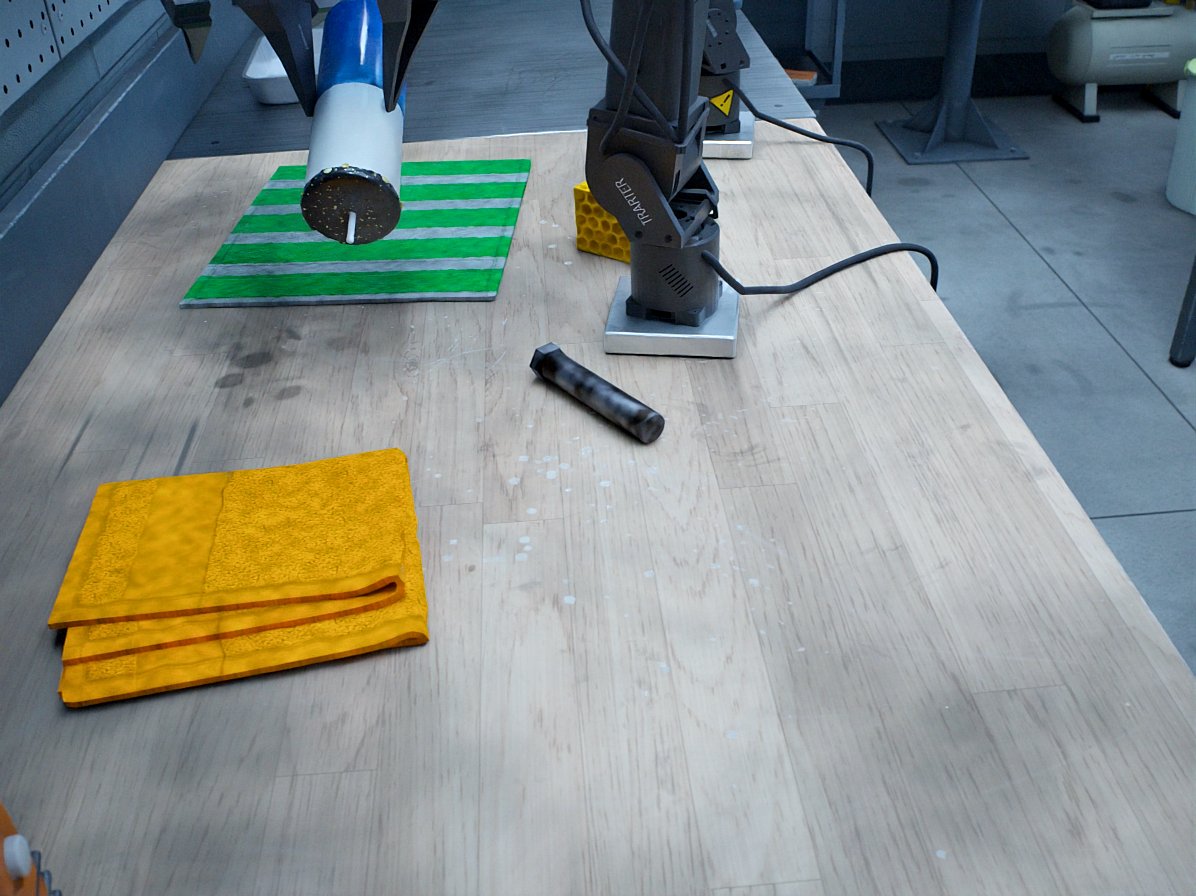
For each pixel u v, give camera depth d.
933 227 3.066
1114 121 3.698
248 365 0.797
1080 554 0.598
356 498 0.637
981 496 0.642
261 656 0.550
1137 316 2.627
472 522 0.642
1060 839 0.456
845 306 0.832
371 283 0.885
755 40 1.408
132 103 1.059
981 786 0.479
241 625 0.562
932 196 3.238
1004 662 0.537
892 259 0.892
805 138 1.118
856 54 3.817
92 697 0.533
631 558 0.611
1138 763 0.485
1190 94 2.984
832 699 0.523
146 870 0.461
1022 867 0.446
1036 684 0.525
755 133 1.135
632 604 0.581
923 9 3.745
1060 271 2.828
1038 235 3.003
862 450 0.683
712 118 1.073
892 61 3.838
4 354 0.773
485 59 1.386
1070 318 2.631
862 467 0.669
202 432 0.729
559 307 0.848
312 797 0.489
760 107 1.199
